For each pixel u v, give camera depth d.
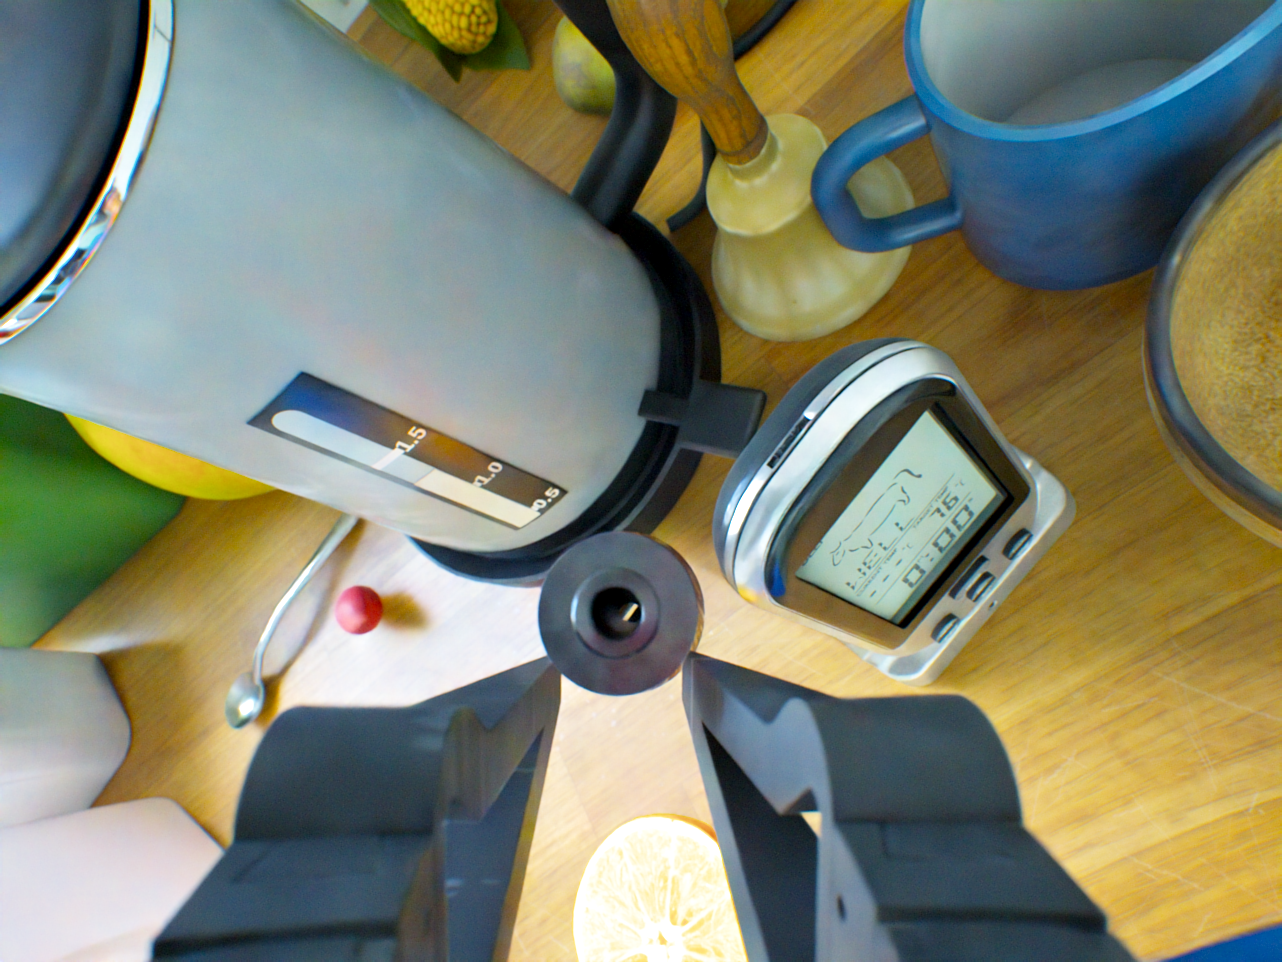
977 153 0.207
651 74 0.218
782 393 0.311
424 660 0.375
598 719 0.322
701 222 0.348
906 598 0.219
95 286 0.169
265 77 0.180
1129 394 0.253
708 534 0.314
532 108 0.416
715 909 0.252
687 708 0.151
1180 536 0.239
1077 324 0.264
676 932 0.257
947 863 0.074
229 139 0.173
